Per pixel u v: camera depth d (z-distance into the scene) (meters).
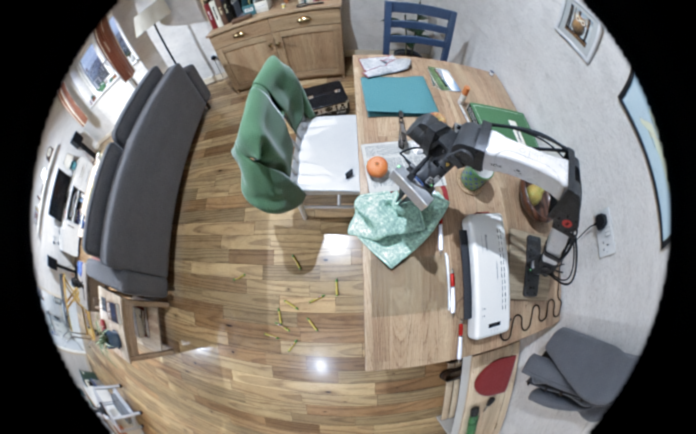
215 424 1.004
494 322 0.507
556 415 0.295
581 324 0.412
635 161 0.171
